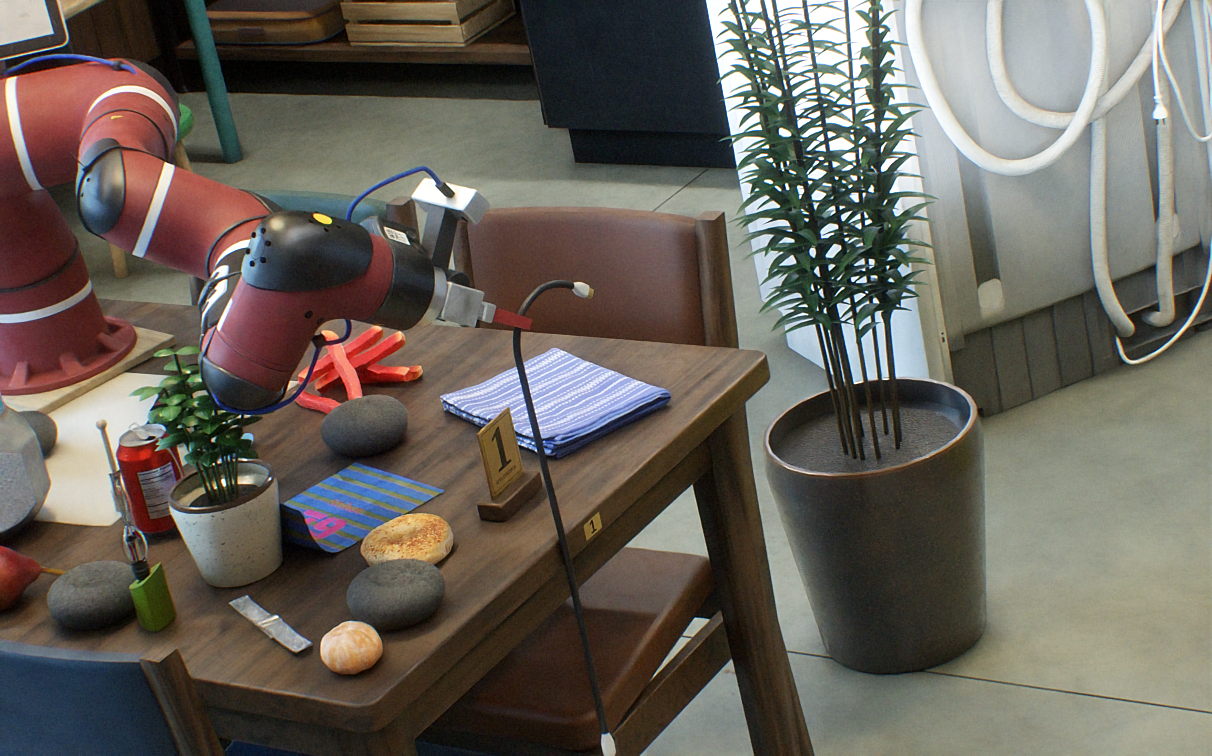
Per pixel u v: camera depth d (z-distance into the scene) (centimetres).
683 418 326.0
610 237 358.6
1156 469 456.3
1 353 370.0
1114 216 481.1
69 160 351.3
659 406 329.1
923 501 402.2
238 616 303.7
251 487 312.4
